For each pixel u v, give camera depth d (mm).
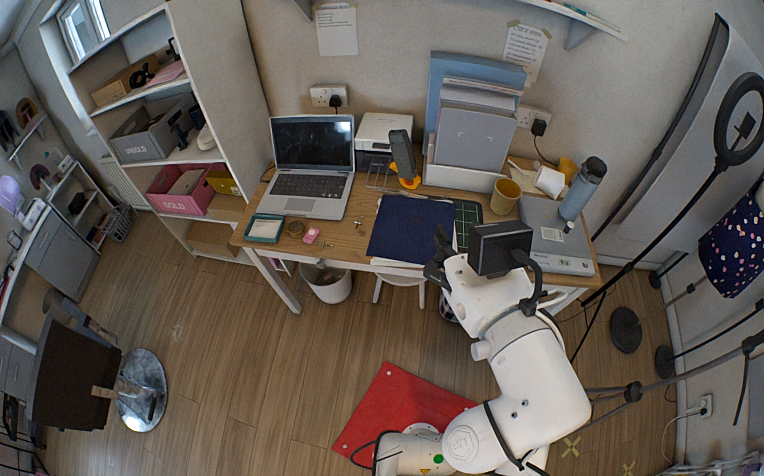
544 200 910
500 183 898
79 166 1373
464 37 748
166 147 919
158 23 678
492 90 745
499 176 892
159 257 1727
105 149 1378
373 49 843
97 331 985
